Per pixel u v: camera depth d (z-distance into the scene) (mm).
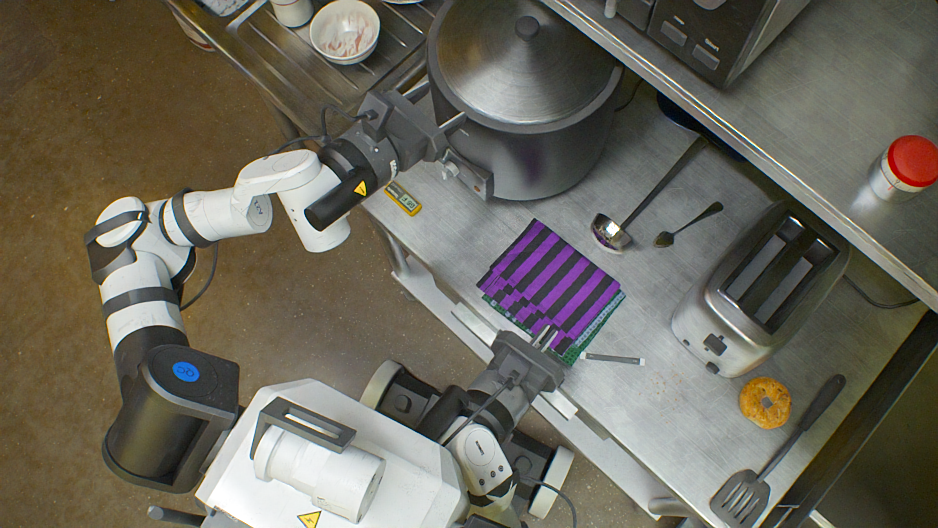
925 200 824
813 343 1282
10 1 2671
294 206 920
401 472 783
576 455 2124
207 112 2493
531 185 1292
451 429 1027
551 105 1120
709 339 1126
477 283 1333
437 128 1013
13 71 2576
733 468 1225
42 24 2631
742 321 1105
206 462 818
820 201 834
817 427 1239
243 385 2214
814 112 861
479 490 979
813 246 1164
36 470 2155
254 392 2207
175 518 762
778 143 850
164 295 918
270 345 2248
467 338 1990
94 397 2216
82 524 2106
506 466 1009
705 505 1209
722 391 1263
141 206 966
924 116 855
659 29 811
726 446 1236
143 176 2430
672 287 1320
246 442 793
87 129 2492
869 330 1285
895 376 1320
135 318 879
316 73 1489
